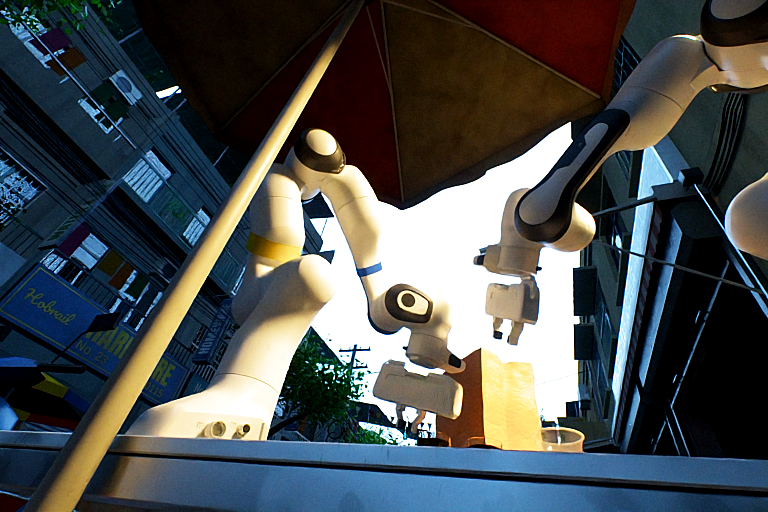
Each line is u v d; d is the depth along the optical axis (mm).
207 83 1802
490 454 264
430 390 794
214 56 1718
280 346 653
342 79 1808
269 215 775
